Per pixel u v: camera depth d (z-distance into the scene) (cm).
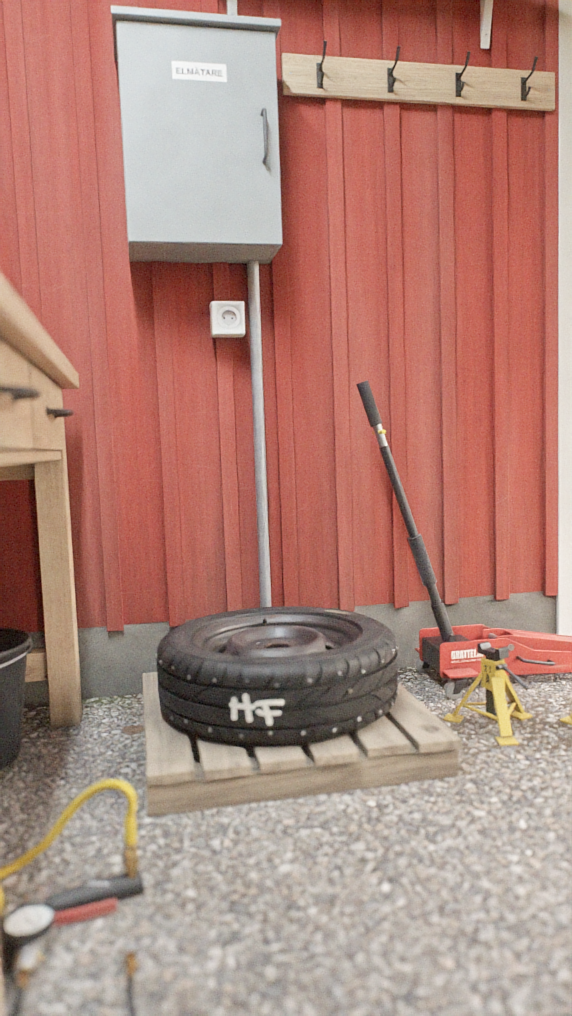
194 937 99.2
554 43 205.9
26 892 110.7
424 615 214.8
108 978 92.0
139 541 196.2
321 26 194.1
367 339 204.0
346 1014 84.9
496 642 191.6
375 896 106.7
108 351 190.4
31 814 134.7
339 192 197.5
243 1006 86.6
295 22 192.7
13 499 188.9
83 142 183.6
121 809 135.4
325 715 139.9
